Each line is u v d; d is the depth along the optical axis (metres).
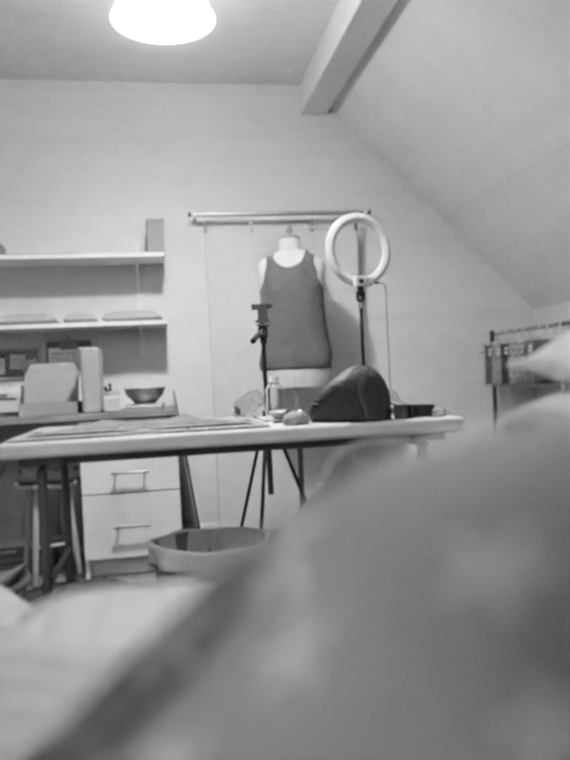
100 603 0.817
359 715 0.281
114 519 3.413
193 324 4.081
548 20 2.559
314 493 0.920
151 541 2.240
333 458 0.856
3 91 3.912
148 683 0.350
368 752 0.272
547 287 4.071
